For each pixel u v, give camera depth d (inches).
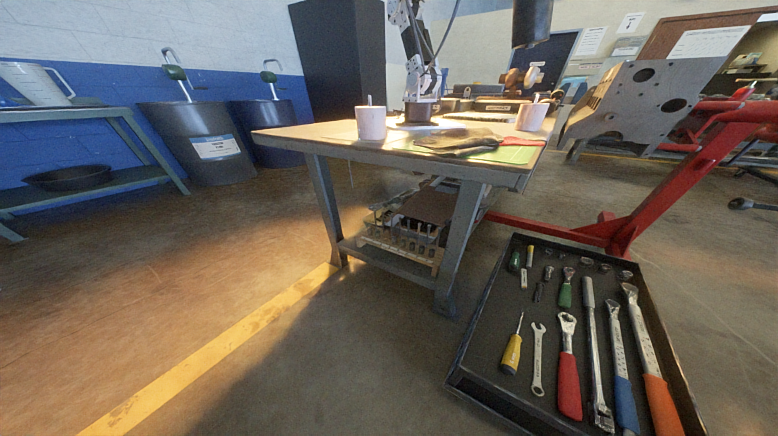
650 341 20.13
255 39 92.88
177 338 31.85
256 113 86.70
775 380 27.01
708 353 29.82
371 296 38.31
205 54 82.48
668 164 107.01
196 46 79.80
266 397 25.65
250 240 52.93
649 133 26.55
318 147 20.75
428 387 26.48
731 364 28.61
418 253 32.31
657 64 23.31
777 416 24.02
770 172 96.01
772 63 160.51
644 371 18.36
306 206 68.66
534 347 20.41
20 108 47.85
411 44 23.38
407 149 16.59
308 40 101.49
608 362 19.38
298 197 74.57
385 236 36.14
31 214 64.63
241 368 28.36
